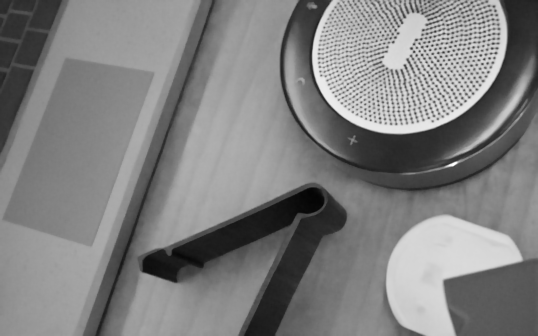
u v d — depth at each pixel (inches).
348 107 12.68
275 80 14.99
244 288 13.78
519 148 12.80
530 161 12.66
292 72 13.28
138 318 14.36
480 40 12.21
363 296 12.94
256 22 15.61
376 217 13.31
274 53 15.20
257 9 15.71
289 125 14.54
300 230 12.49
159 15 15.63
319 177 13.96
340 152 12.49
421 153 11.94
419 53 12.49
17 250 14.98
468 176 12.79
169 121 15.30
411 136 12.06
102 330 14.55
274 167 14.36
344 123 12.56
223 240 13.41
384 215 13.27
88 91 15.64
